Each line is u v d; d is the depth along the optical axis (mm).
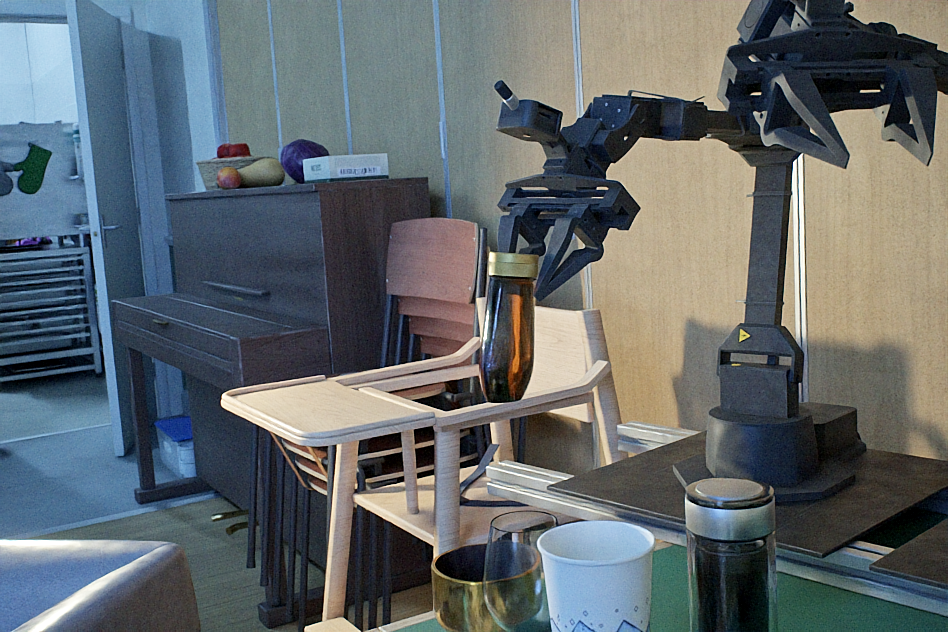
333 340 2756
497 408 1642
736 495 815
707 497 819
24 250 6679
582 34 2345
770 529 815
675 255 2169
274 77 3970
